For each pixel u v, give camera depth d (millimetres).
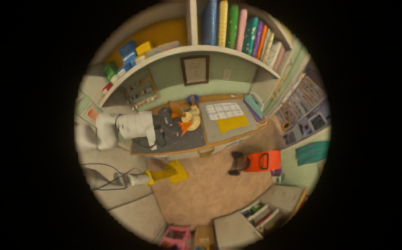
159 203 516
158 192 679
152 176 382
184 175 946
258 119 486
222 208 535
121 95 253
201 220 361
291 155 394
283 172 461
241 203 530
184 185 849
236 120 470
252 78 489
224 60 344
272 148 1062
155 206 399
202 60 329
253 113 519
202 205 610
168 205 535
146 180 287
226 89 614
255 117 496
